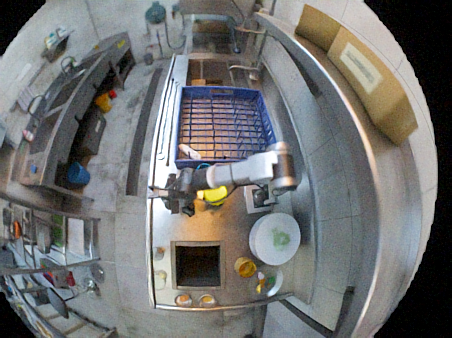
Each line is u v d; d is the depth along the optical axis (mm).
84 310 917
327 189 448
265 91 904
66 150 1040
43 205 1043
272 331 633
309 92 492
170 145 758
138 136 1760
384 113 68
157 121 783
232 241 615
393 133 79
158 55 2290
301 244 546
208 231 628
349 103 101
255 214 655
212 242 601
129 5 1028
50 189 1207
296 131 624
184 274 837
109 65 1570
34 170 647
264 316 858
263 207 649
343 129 117
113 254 1287
